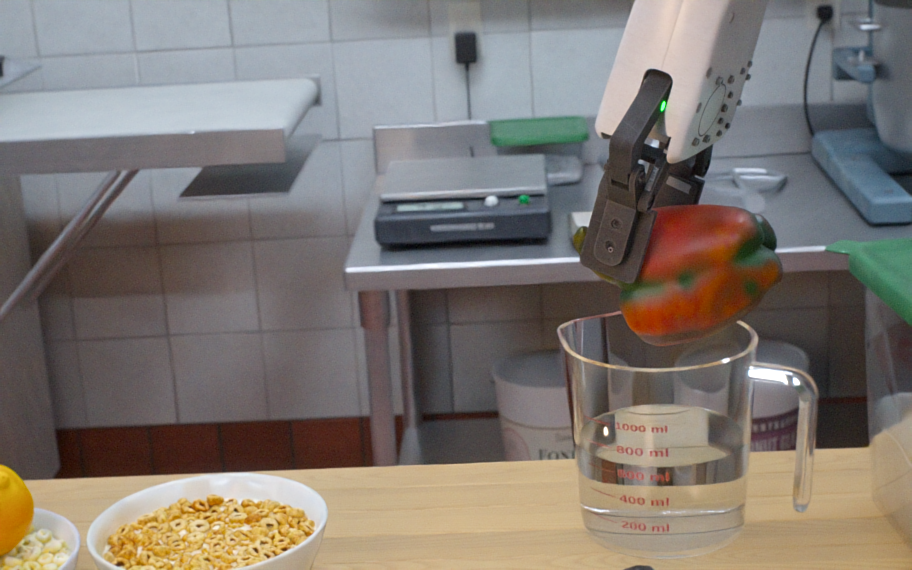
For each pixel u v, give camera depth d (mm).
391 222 2665
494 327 3406
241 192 2637
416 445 3294
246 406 3481
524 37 3222
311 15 3226
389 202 2754
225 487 1129
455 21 3213
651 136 807
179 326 3433
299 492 1104
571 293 3376
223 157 2589
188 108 2813
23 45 3268
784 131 3215
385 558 1128
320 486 1257
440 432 3356
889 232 2623
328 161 3314
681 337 835
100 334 3446
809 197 2880
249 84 3032
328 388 3462
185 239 3375
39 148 2597
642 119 764
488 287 3380
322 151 3308
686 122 778
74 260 3399
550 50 3228
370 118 3283
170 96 2951
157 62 3267
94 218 3161
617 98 787
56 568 1026
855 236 2612
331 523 1190
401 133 3247
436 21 3220
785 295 3359
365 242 2761
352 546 1150
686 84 771
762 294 829
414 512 1200
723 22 765
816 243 2585
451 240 2676
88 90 3079
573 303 3383
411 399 3370
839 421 3283
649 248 821
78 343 3454
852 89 3227
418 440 3320
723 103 813
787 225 2703
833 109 3198
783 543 1114
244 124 2630
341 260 3375
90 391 3485
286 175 2744
